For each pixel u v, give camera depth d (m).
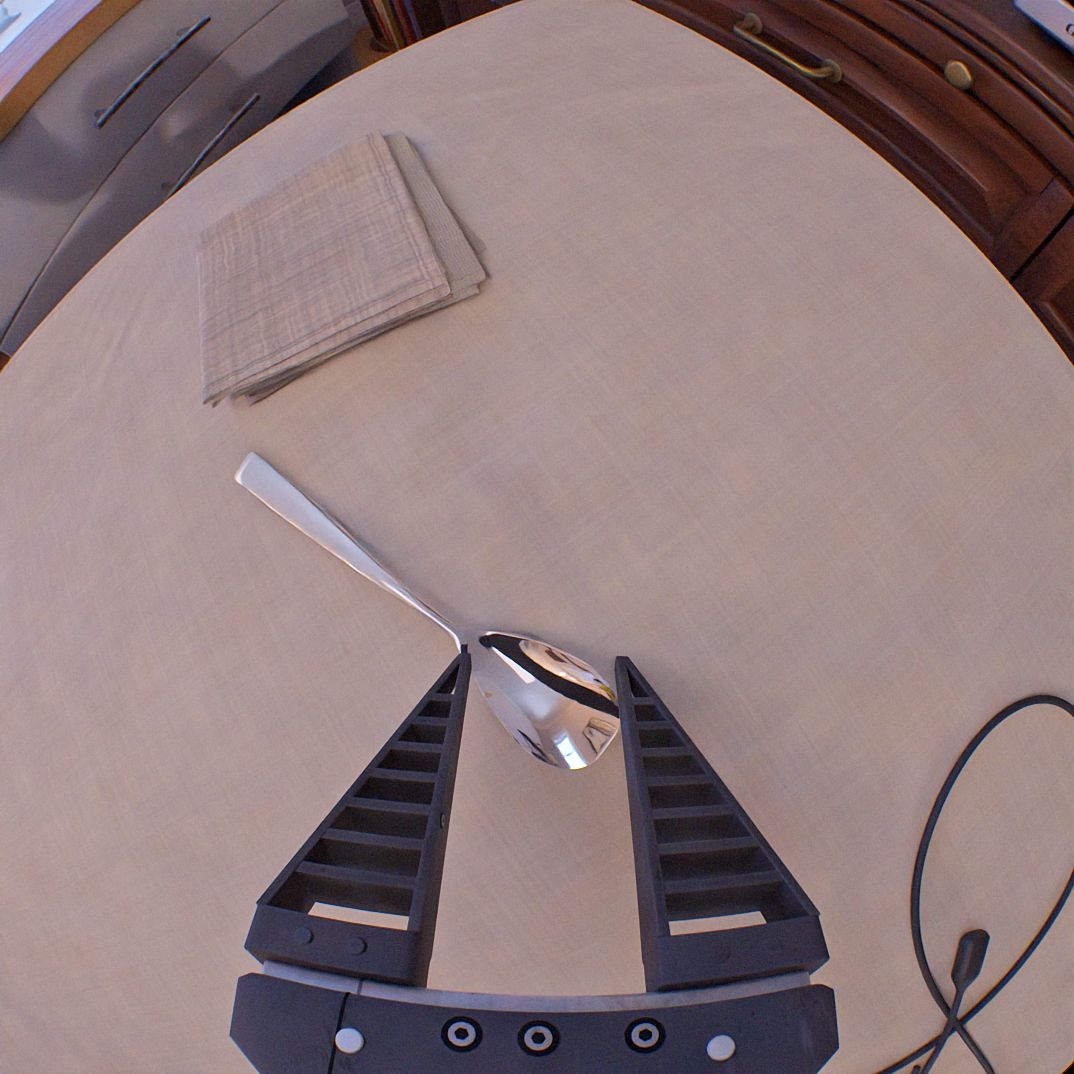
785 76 0.341
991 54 0.169
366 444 0.237
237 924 0.200
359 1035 0.074
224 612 0.231
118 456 0.262
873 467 0.203
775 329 0.221
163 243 0.296
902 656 0.187
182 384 0.263
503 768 0.202
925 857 0.166
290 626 0.225
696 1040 0.074
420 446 0.233
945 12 0.169
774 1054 0.068
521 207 0.253
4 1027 0.196
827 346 0.216
